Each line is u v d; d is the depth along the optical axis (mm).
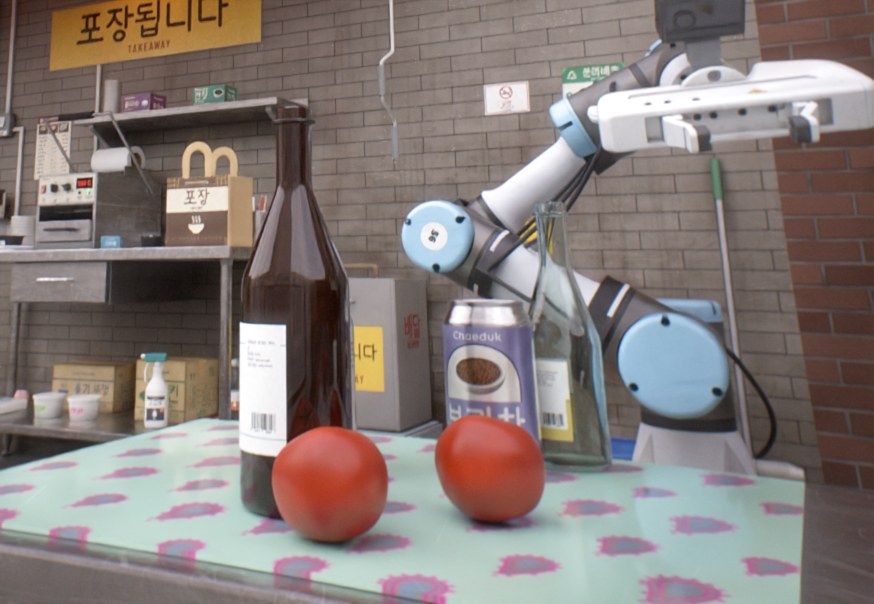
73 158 4265
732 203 2912
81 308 4074
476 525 546
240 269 3720
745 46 2980
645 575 466
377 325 3028
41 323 4167
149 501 601
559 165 1037
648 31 3130
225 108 3588
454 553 493
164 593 473
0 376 4222
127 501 601
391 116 3296
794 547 523
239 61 3917
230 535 523
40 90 4449
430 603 431
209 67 3988
